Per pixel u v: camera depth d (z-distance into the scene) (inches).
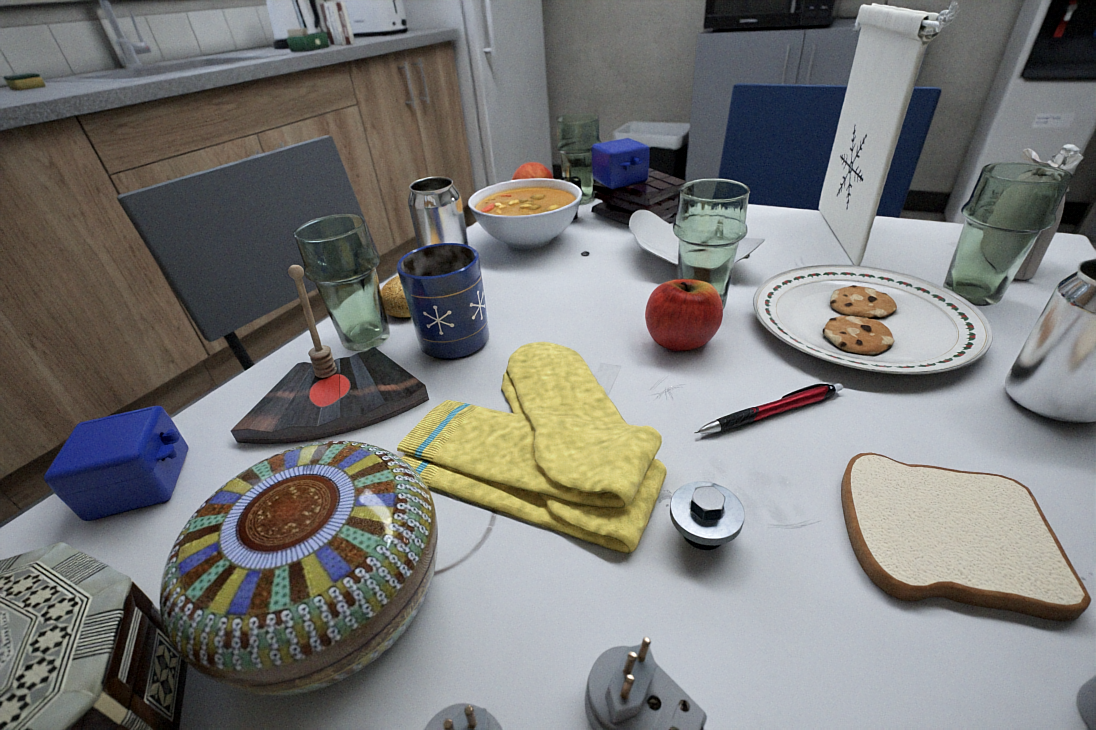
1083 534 13.13
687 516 13.16
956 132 93.52
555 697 11.01
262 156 35.75
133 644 10.37
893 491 13.97
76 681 9.17
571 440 15.72
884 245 26.82
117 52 69.85
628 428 15.81
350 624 10.09
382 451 13.20
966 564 12.18
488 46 93.70
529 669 11.49
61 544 11.70
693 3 100.92
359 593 10.24
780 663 11.23
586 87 118.93
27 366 51.23
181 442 17.48
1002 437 15.89
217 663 9.71
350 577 10.30
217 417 19.40
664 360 20.25
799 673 11.04
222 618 9.78
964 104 90.96
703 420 17.42
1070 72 72.75
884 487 14.09
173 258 32.45
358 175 81.03
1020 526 12.86
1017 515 13.12
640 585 12.88
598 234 30.61
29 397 51.90
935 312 20.95
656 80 111.42
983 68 87.39
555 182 31.07
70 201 51.29
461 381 20.10
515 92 104.08
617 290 25.02
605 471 14.11
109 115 52.46
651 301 19.93
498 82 98.57
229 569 10.43
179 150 58.63
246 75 61.64
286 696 11.40
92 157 52.02
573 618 12.34
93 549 14.95
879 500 13.77
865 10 24.65
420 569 11.34
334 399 18.67
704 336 19.63
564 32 114.60
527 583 13.14
